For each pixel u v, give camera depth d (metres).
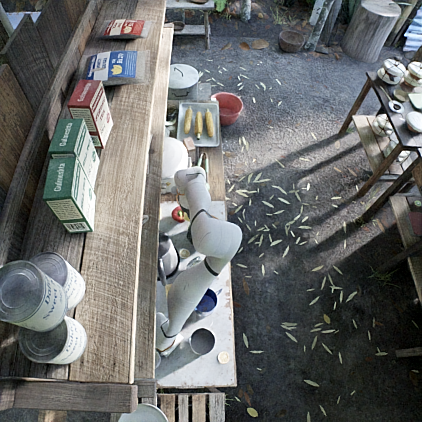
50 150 0.476
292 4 4.160
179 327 0.901
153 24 0.891
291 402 1.809
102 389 0.426
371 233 2.410
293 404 1.803
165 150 1.452
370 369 1.910
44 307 0.337
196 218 0.770
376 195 2.594
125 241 0.542
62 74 0.662
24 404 0.407
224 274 1.377
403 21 3.512
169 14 3.612
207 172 1.613
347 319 2.074
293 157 2.743
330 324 2.055
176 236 1.455
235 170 2.641
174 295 0.833
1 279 0.334
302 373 1.896
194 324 1.268
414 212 1.982
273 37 3.697
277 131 2.887
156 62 0.791
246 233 2.365
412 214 1.975
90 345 0.456
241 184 2.575
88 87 0.552
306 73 3.370
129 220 0.562
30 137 0.541
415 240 1.948
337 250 2.327
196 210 0.794
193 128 1.780
